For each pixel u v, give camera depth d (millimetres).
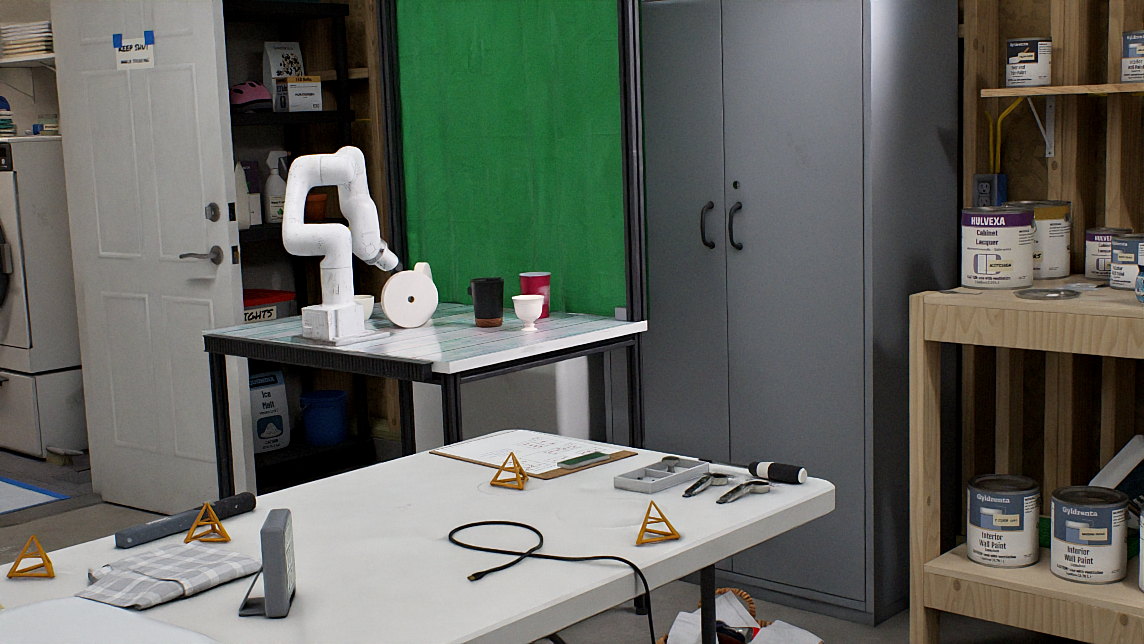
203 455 4826
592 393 4300
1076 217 3682
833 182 3606
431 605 1815
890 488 3716
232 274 4616
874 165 3536
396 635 1714
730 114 3787
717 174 3842
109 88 4849
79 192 5040
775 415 3821
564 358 3534
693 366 3984
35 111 7128
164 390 4907
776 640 3405
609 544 2045
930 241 3784
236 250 4623
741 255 3825
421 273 3767
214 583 1906
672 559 1999
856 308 3611
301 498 2356
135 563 1981
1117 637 3157
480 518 2201
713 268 3892
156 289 4855
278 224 5378
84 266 5084
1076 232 3689
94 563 2042
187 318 4770
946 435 3934
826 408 3711
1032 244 3432
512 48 3972
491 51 4020
